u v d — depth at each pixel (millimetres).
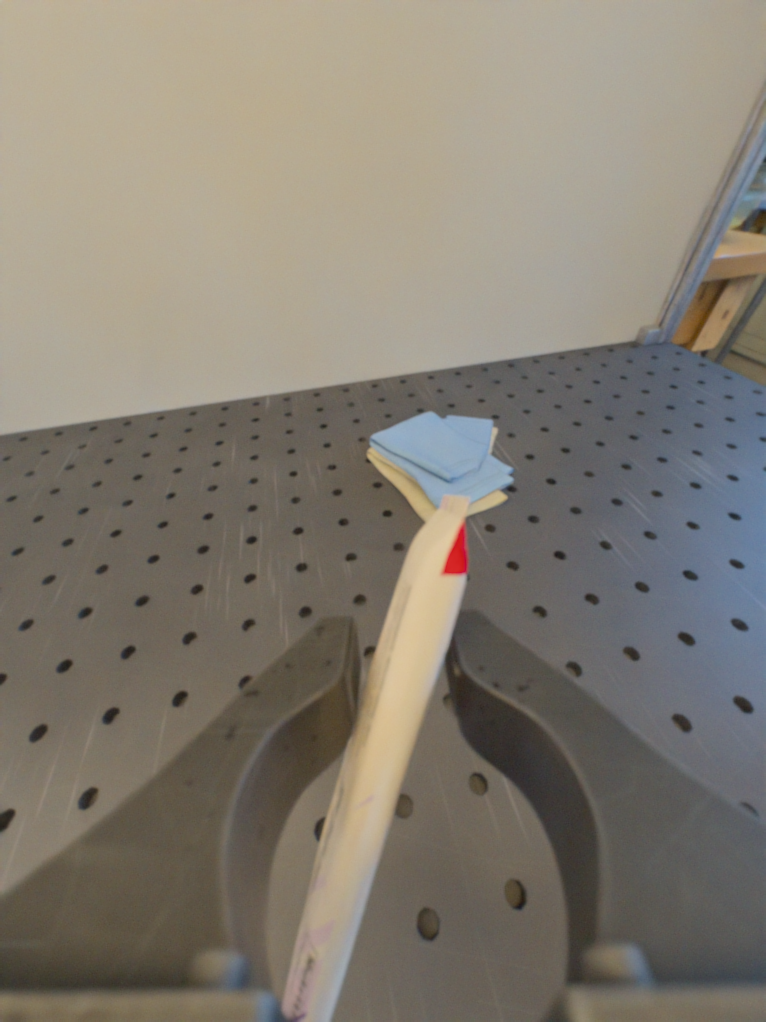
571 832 57
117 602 346
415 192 478
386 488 442
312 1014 80
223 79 379
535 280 590
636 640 297
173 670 298
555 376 622
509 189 498
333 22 370
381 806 74
